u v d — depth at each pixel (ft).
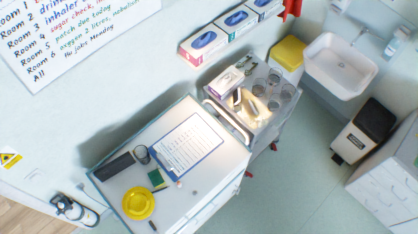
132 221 4.246
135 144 4.872
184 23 4.478
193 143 4.888
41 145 3.841
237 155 4.810
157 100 5.451
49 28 2.754
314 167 8.109
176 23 4.336
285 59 7.490
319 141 8.508
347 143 7.493
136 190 4.423
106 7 3.141
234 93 5.867
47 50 2.912
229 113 5.766
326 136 8.590
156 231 4.186
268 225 7.318
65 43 3.041
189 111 5.199
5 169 3.538
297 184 7.865
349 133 7.189
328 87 6.598
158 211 4.337
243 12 5.098
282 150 8.361
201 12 4.596
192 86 6.104
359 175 6.870
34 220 7.151
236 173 5.202
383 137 6.427
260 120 5.535
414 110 6.320
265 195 7.715
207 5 4.580
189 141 4.904
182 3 4.117
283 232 7.224
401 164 5.129
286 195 7.714
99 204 6.585
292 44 7.755
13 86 2.885
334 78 6.222
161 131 5.000
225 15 4.995
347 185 7.335
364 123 6.606
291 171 8.051
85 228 6.912
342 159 8.054
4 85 2.781
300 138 8.551
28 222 7.109
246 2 5.180
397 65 6.063
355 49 6.671
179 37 4.634
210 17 4.874
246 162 5.177
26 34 2.586
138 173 4.626
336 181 7.899
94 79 3.840
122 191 4.472
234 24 4.944
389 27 5.622
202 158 4.766
